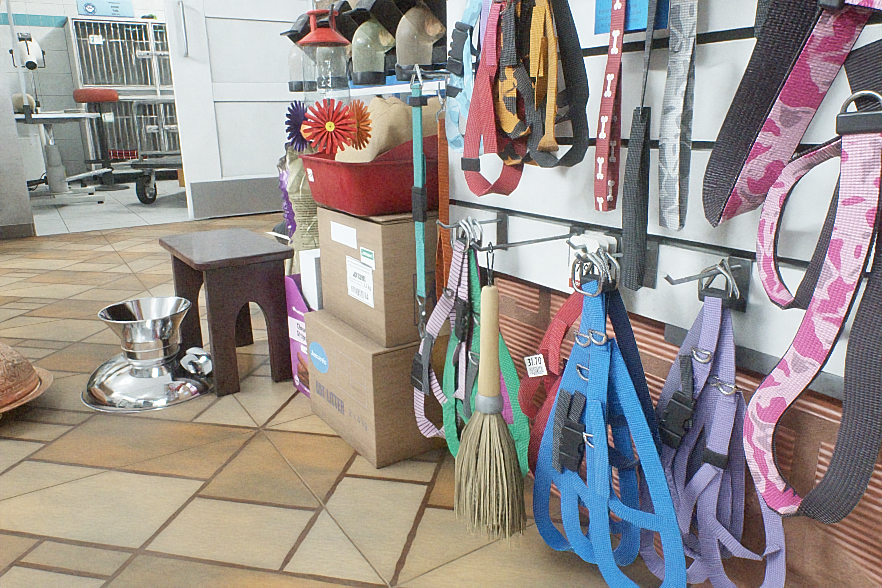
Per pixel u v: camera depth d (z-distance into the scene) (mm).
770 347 601
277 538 897
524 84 663
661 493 643
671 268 681
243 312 1631
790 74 474
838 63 463
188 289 1541
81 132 6103
